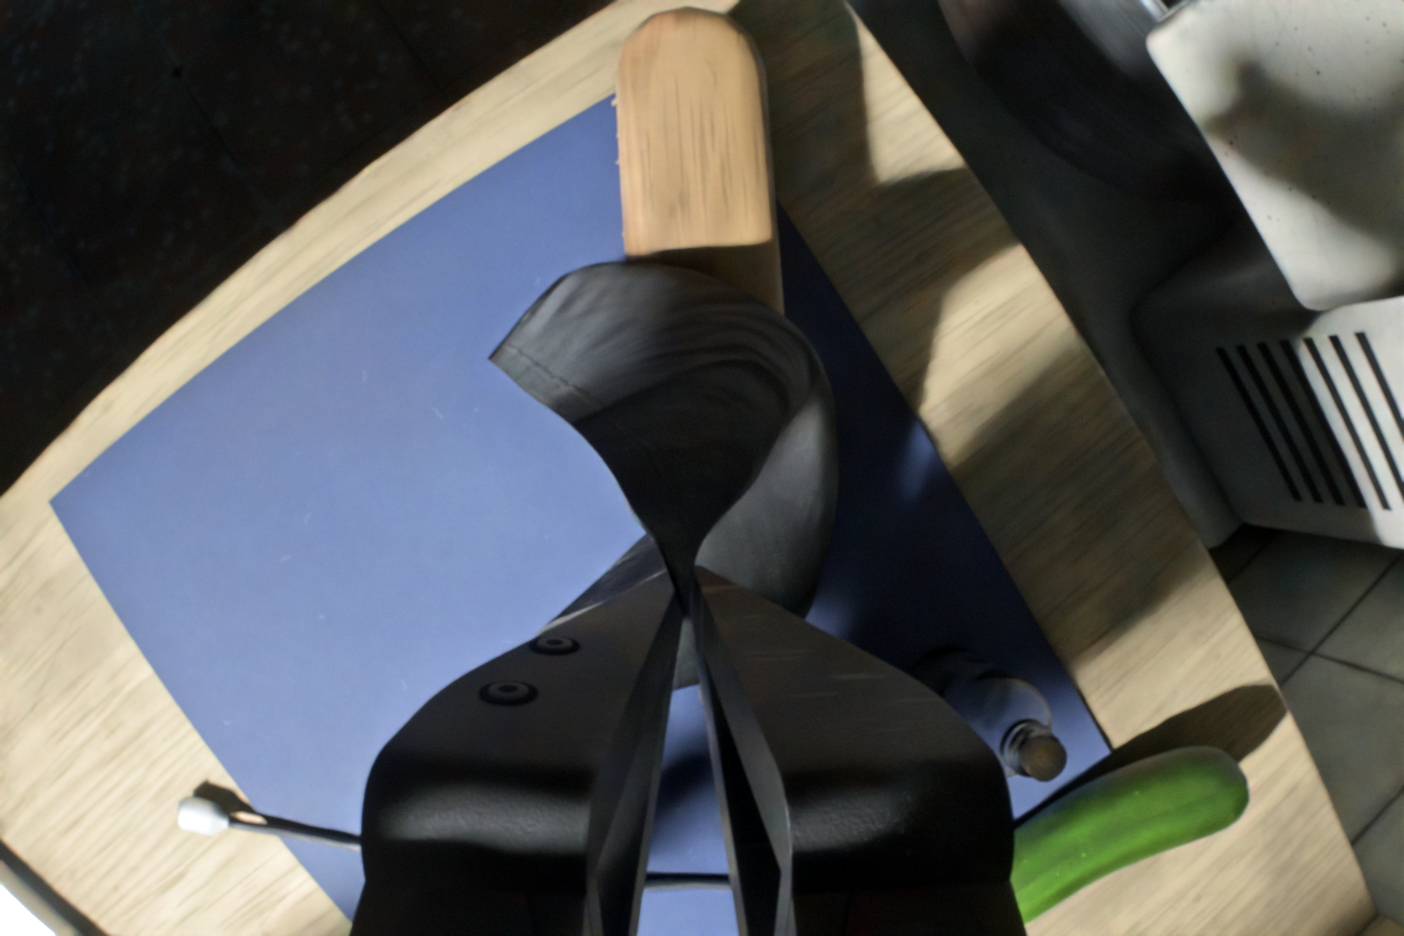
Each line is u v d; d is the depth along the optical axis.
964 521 0.387
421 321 0.338
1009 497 0.393
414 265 0.335
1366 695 0.670
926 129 0.371
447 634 0.351
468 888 0.068
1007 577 0.393
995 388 0.387
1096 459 0.400
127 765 0.331
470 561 0.350
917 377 0.380
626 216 0.303
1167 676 0.418
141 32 1.027
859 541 0.379
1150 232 0.891
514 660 0.095
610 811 0.079
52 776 0.324
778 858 0.075
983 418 0.387
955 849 0.071
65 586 0.320
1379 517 0.699
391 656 0.347
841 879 0.070
